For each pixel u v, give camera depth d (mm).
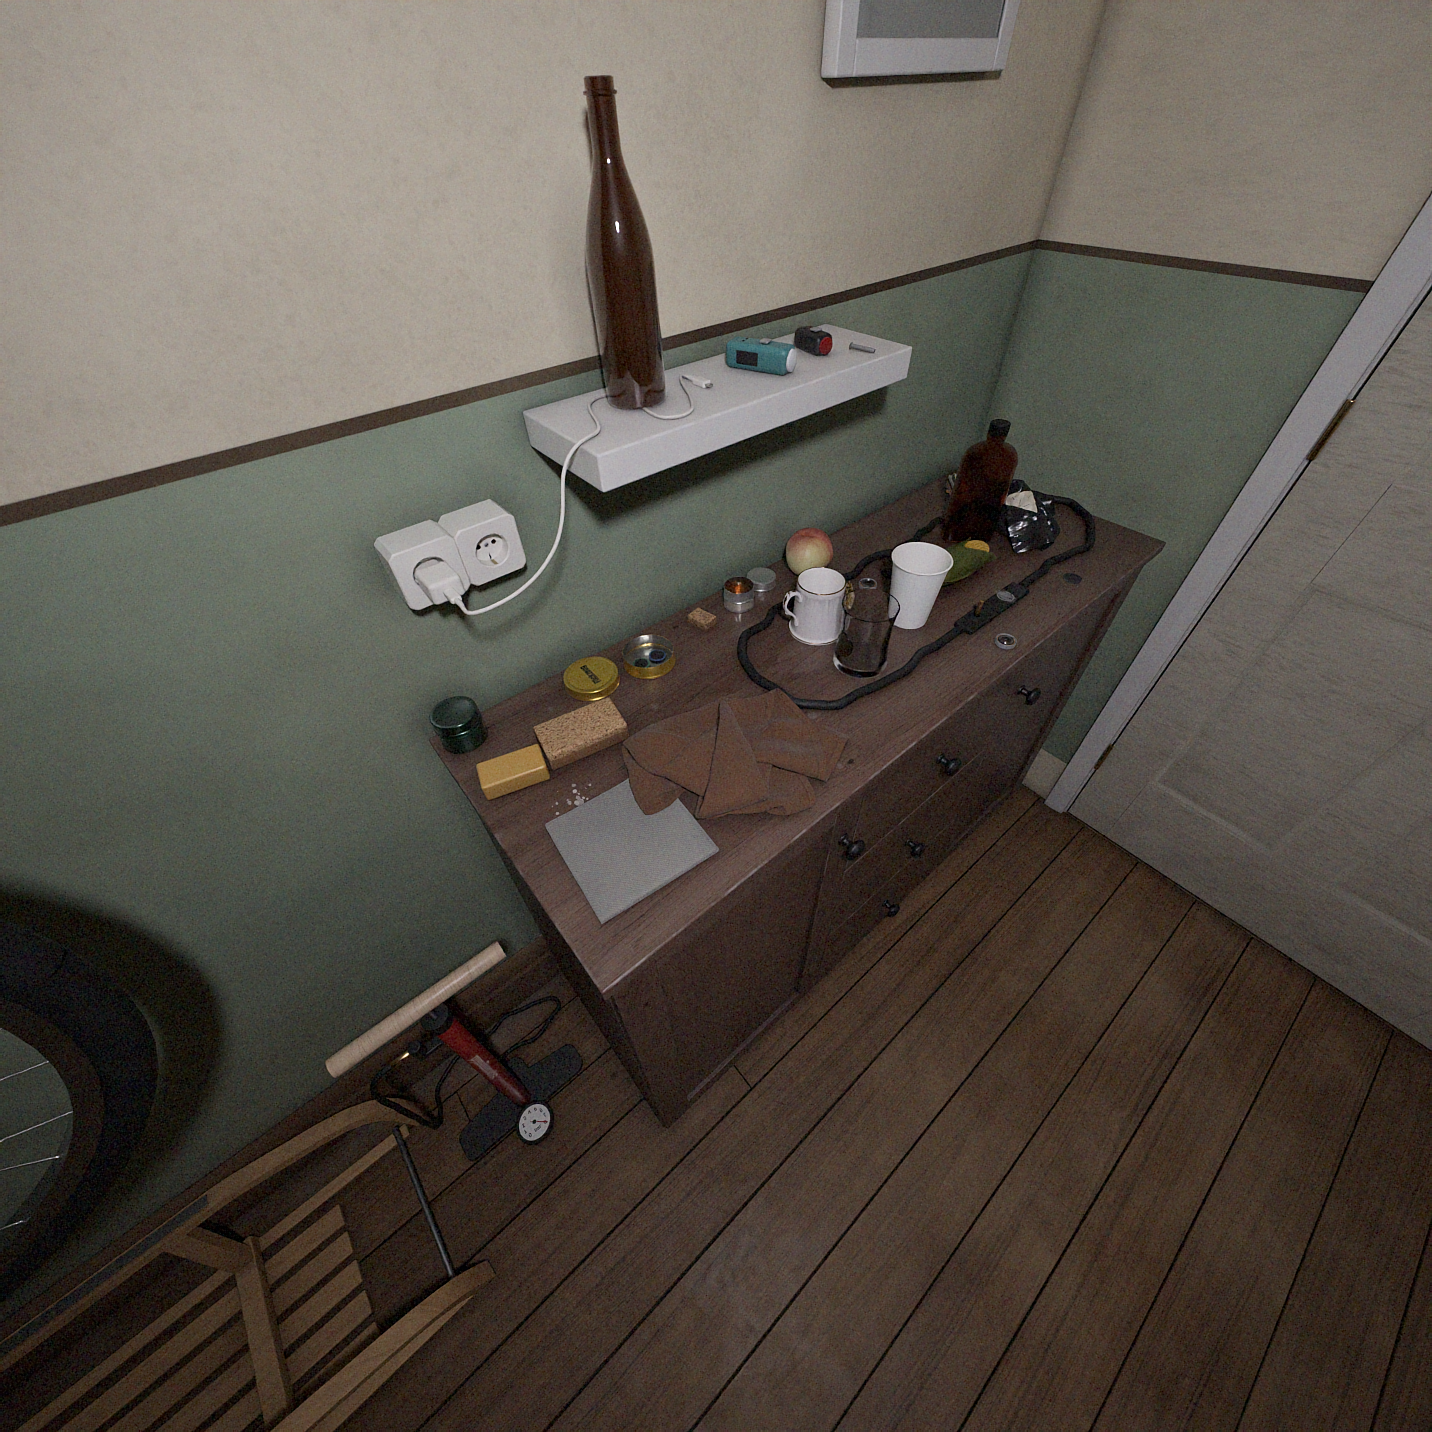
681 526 940
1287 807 1272
